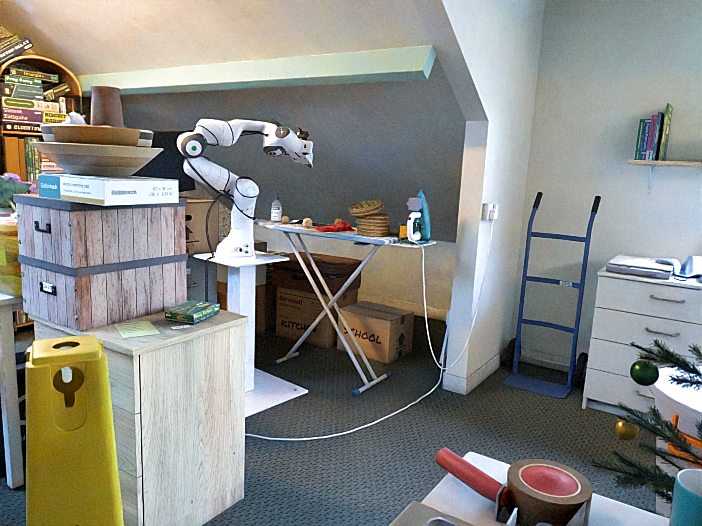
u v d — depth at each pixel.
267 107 3.366
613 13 3.025
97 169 1.623
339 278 3.550
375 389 3.006
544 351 3.475
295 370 3.226
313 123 3.352
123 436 1.590
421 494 2.060
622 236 3.141
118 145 1.607
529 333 3.514
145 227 1.756
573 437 2.562
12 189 2.021
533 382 3.199
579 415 2.799
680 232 2.979
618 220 3.142
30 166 3.544
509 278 3.394
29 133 3.503
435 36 2.330
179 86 3.212
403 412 2.740
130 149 1.602
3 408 1.913
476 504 0.782
